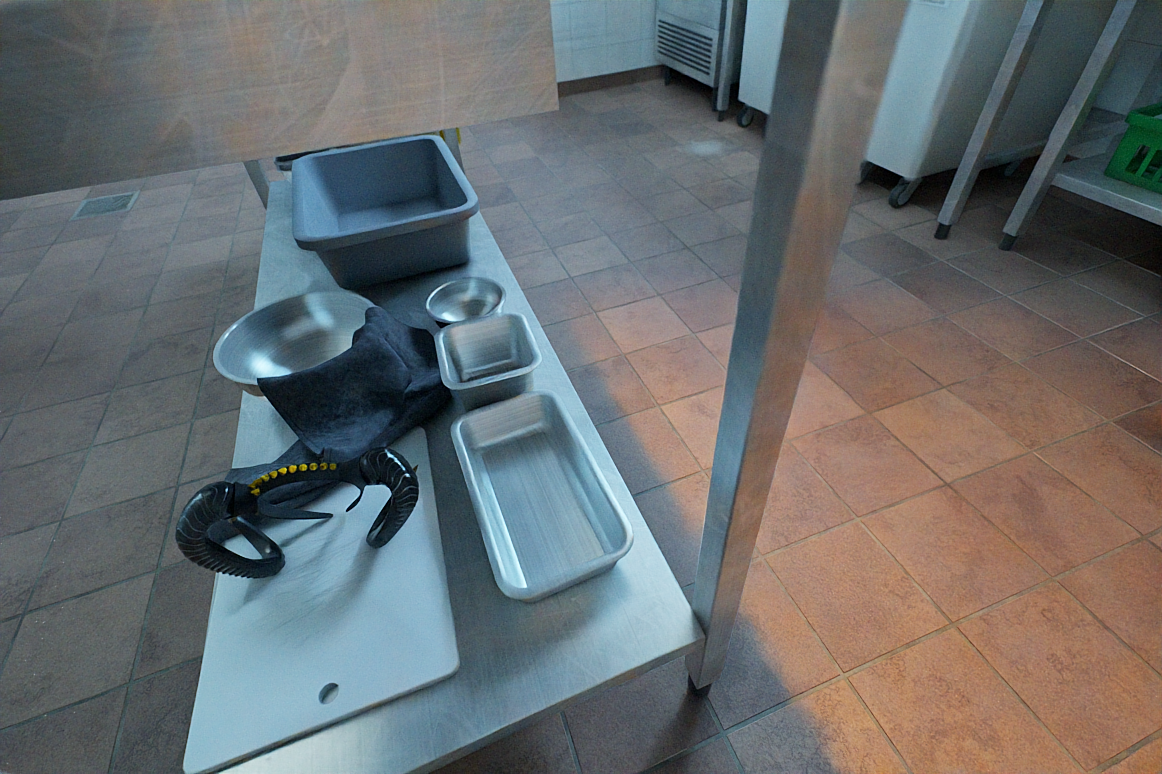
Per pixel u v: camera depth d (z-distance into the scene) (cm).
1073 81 172.5
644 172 220.2
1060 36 159.5
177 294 169.8
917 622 86.1
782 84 27.6
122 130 46.7
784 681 80.8
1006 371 125.3
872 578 91.4
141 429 127.2
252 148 50.6
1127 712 76.4
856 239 171.7
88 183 48.1
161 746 79.7
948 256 161.4
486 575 71.5
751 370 37.8
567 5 277.5
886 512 100.3
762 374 37.0
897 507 101.0
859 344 135.0
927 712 77.3
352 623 66.8
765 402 39.2
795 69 26.5
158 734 80.9
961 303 144.6
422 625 66.0
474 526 77.0
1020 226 155.6
